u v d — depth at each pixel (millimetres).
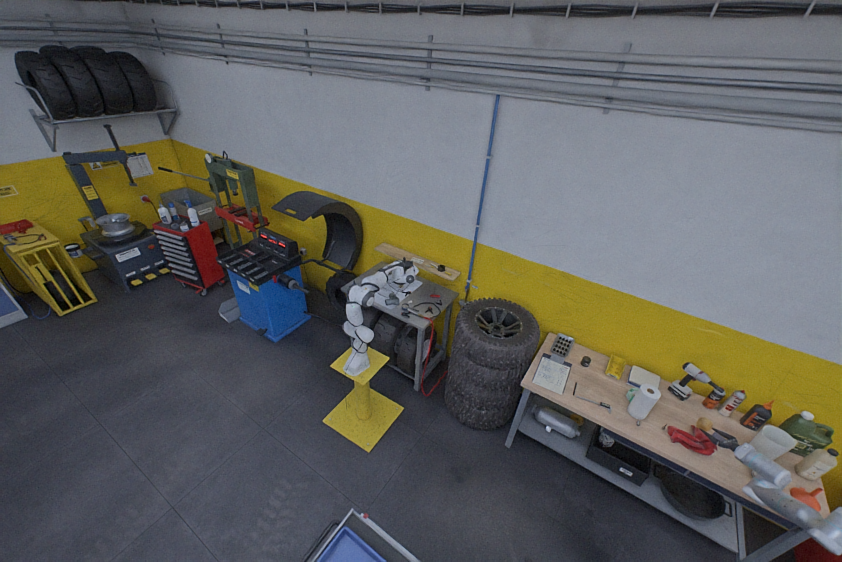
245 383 3568
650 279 2429
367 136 3195
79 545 2457
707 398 2491
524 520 2684
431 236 3323
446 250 3302
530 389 2609
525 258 2886
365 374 2816
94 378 3541
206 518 2602
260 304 3808
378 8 2574
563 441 3021
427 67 2588
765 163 1863
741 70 1760
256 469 2895
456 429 3268
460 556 2484
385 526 2609
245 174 3842
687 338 2475
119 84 4022
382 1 2561
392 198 3371
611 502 2818
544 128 2357
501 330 2946
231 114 4138
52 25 3937
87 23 4147
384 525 2614
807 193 1833
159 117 4992
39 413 3223
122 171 4877
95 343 3909
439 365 3877
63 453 2945
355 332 2660
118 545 2461
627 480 2782
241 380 3595
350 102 3124
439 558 2469
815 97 1677
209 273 4542
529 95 2260
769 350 2243
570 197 2470
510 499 2799
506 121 2470
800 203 1863
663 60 1832
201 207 5113
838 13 1527
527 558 2494
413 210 3298
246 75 3695
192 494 2727
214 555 2430
